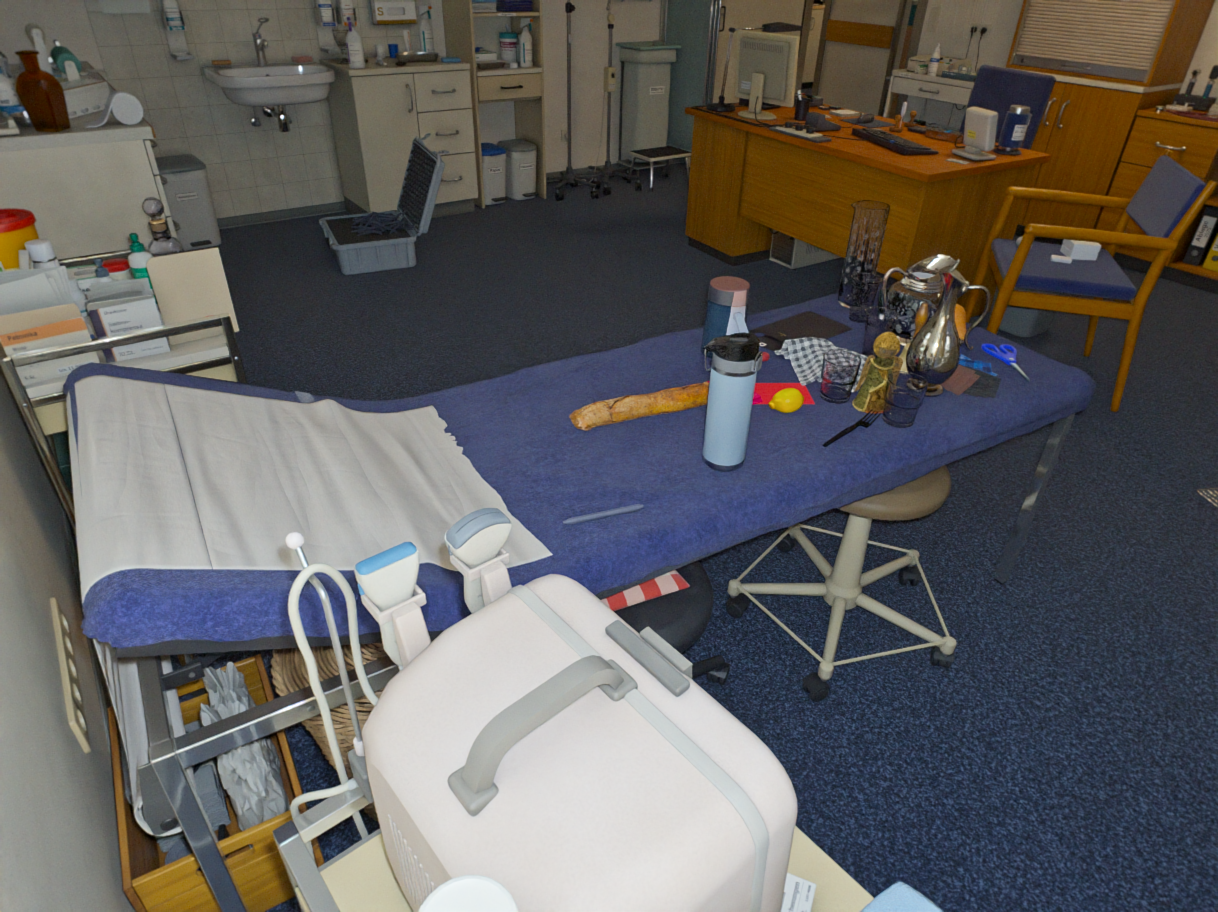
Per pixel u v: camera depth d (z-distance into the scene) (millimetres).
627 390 1715
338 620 1005
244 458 1217
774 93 3875
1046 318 3594
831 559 2255
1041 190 3166
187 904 1295
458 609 1114
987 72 3818
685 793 545
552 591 709
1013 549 2115
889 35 7071
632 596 1386
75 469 1086
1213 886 1488
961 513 2457
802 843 849
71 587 1902
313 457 1280
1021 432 1765
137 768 1111
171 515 1016
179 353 1783
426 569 1136
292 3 4281
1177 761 1718
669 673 622
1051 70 4443
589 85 5534
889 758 1705
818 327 2007
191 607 895
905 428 1609
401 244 4056
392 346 3346
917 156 3321
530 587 717
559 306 3760
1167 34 3956
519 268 4179
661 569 1330
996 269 3163
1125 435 2885
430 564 1152
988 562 2263
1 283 1552
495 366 3215
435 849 560
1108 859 1527
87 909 1025
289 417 1397
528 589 708
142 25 3957
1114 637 2026
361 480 1250
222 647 938
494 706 609
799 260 4242
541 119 5044
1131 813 1610
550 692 571
